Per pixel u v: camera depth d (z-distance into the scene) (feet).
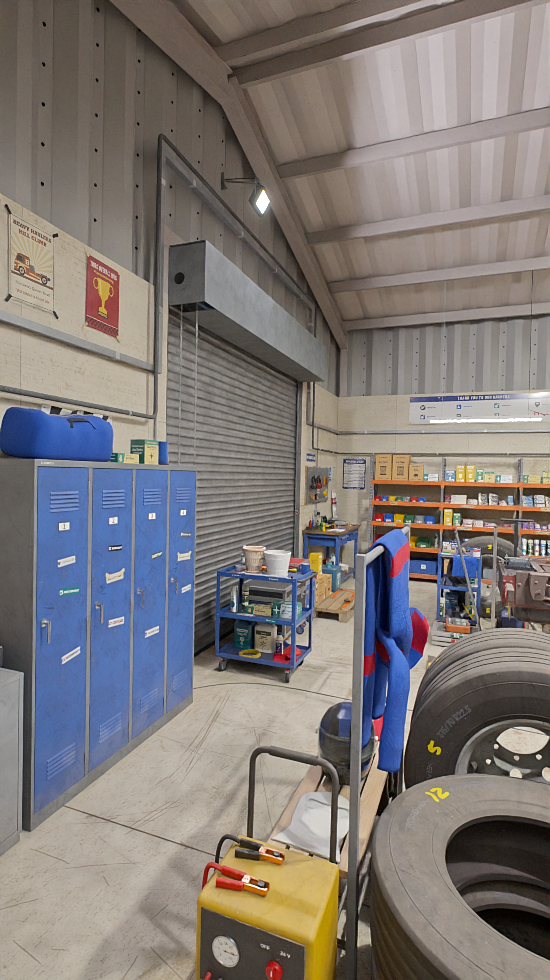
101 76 11.794
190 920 6.564
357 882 5.428
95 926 6.448
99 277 11.311
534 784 6.224
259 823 8.416
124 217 12.265
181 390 15.108
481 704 6.761
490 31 14.624
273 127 18.338
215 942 4.536
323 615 21.031
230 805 8.857
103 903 6.794
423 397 29.373
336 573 23.195
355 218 22.389
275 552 15.336
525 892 5.925
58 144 10.556
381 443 30.336
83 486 8.979
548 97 16.222
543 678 6.519
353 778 5.366
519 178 19.450
